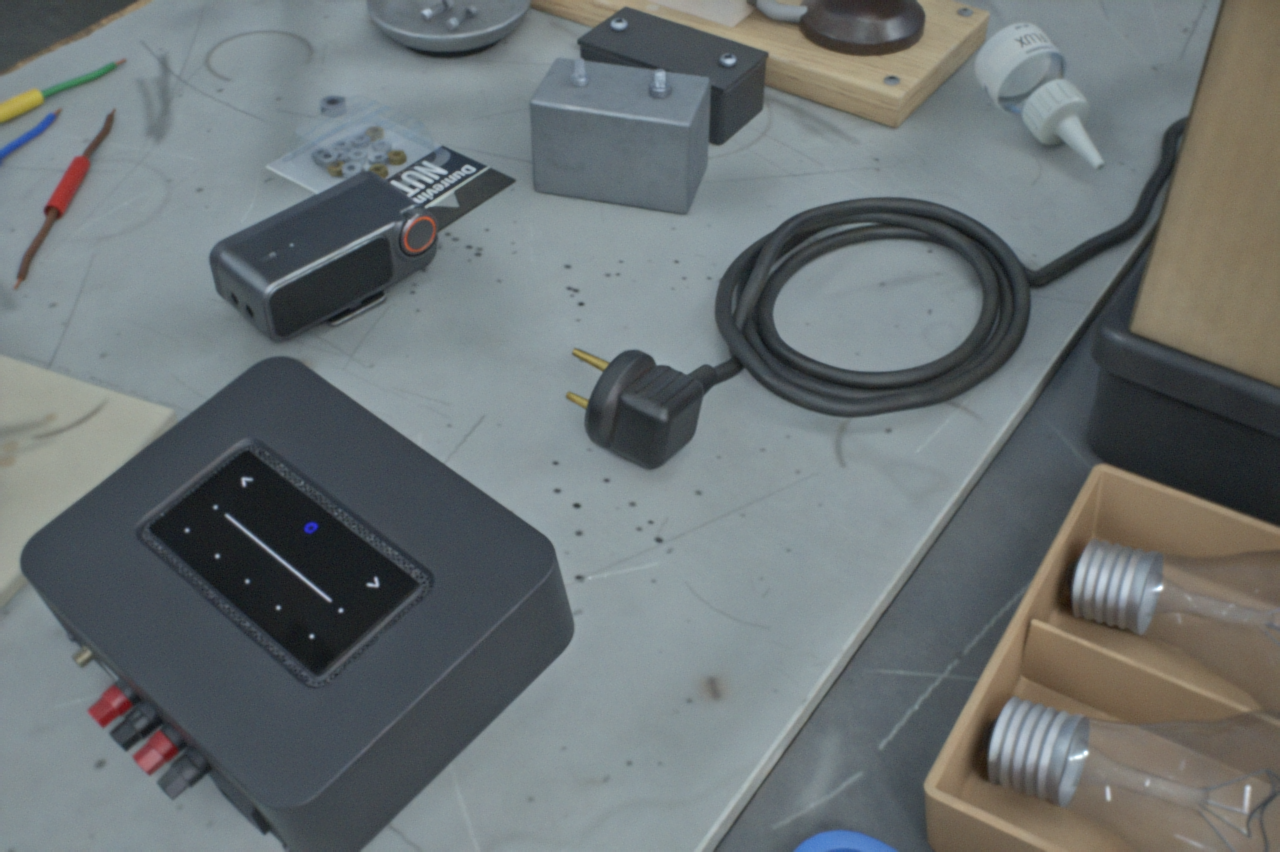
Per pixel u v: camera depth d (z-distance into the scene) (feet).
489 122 2.303
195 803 1.416
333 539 1.435
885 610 1.633
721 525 1.681
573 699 1.505
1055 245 2.071
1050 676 1.522
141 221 2.110
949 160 2.227
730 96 2.210
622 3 2.461
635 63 2.251
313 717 1.311
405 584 1.391
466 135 2.275
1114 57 2.452
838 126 2.296
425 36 2.367
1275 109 1.406
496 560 1.397
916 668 1.567
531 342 1.916
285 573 1.415
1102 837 1.409
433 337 1.923
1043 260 2.045
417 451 1.494
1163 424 1.694
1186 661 1.562
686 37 2.295
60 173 2.198
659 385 1.701
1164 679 1.441
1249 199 1.472
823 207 2.007
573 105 2.052
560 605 1.424
